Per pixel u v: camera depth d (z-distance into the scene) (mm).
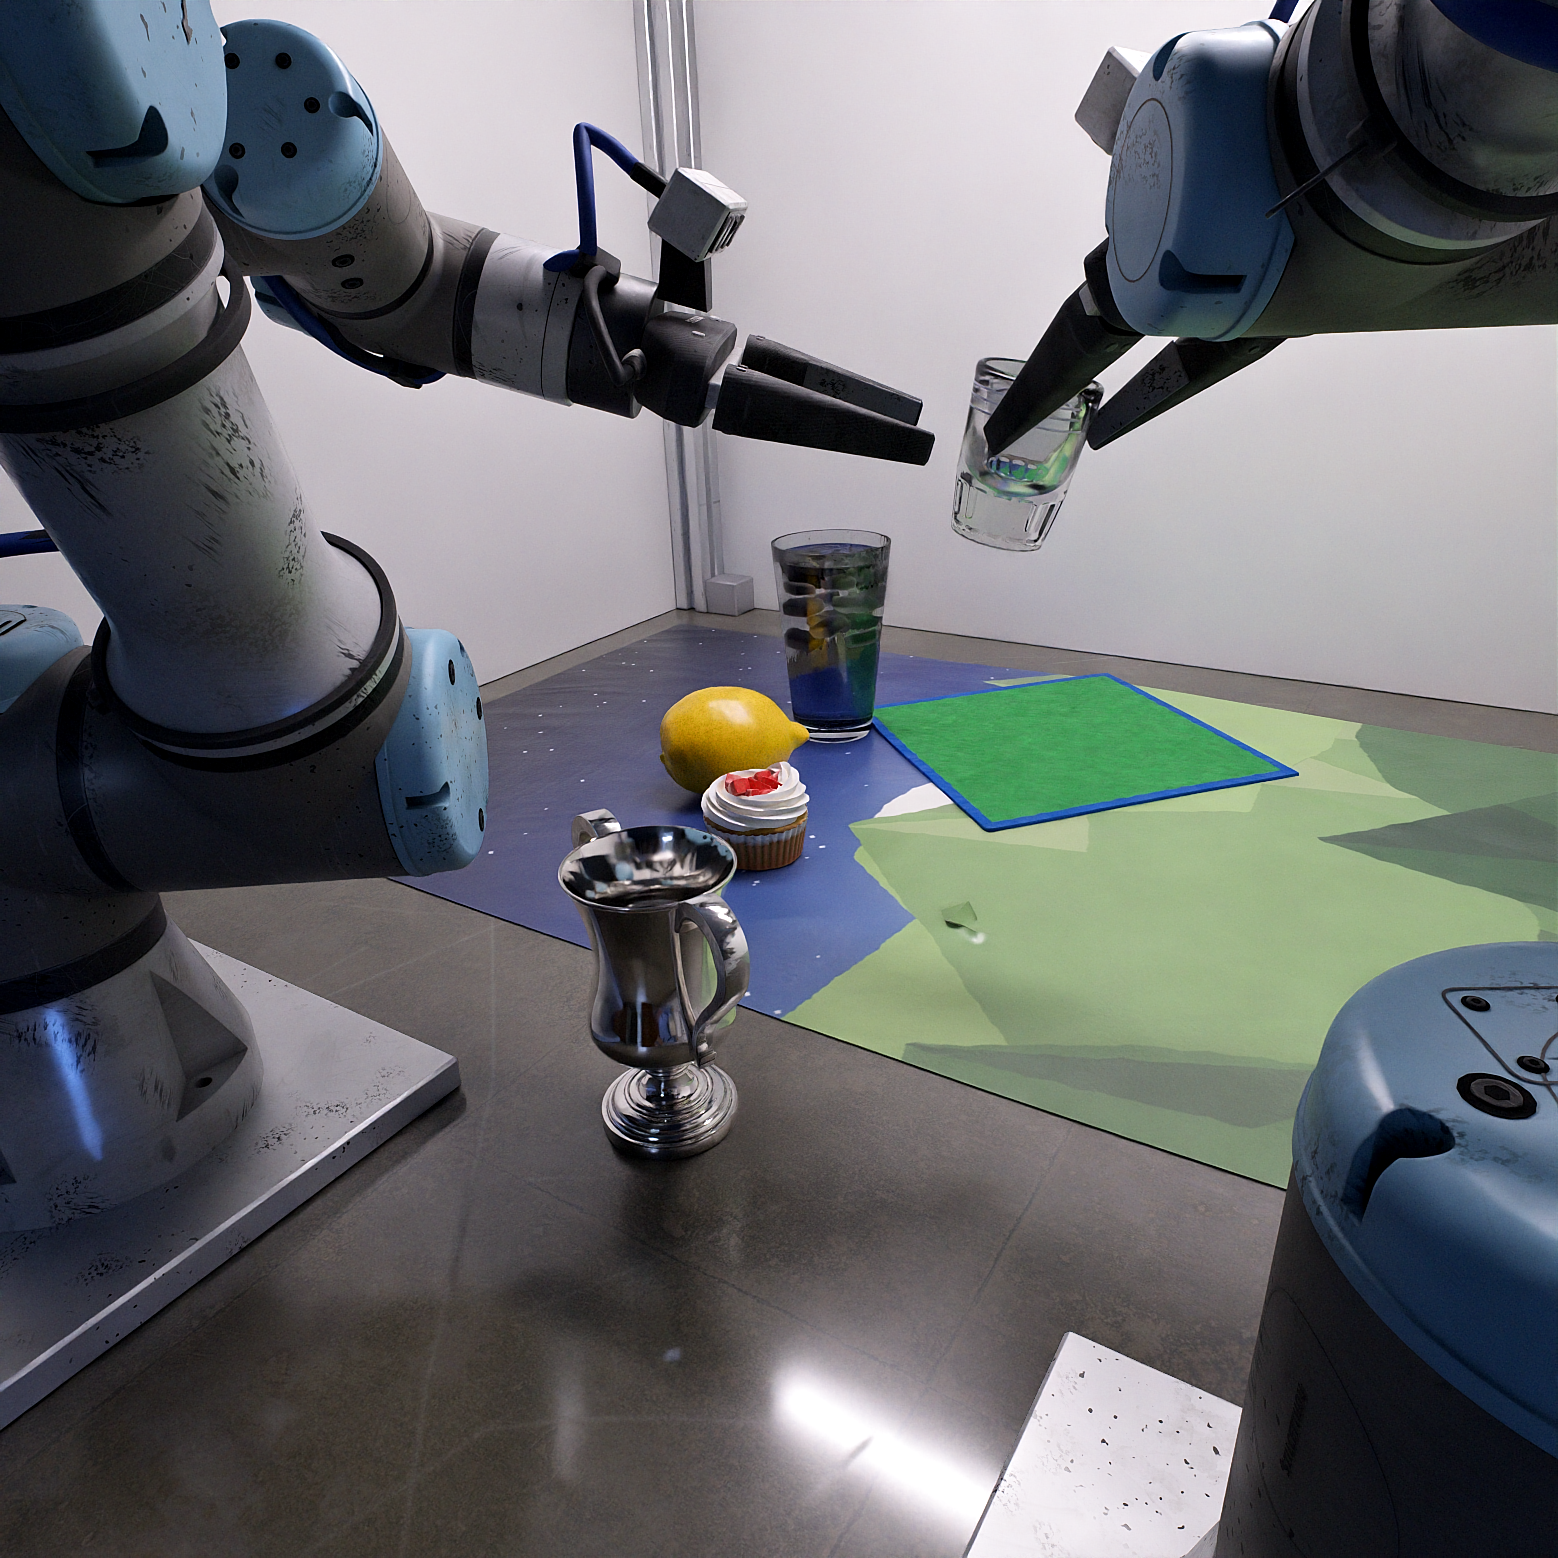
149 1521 322
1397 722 853
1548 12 163
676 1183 437
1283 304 248
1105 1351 344
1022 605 1055
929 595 1104
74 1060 401
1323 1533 154
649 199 1065
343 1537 316
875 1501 320
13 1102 394
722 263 1092
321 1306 389
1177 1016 523
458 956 594
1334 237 226
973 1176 435
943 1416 344
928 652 1055
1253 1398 176
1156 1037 509
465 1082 498
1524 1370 120
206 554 289
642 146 1048
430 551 931
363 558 367
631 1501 323
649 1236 413
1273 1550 168
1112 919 604
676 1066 431
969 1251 402
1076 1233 408
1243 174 228
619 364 432
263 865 381
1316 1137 153
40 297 224
